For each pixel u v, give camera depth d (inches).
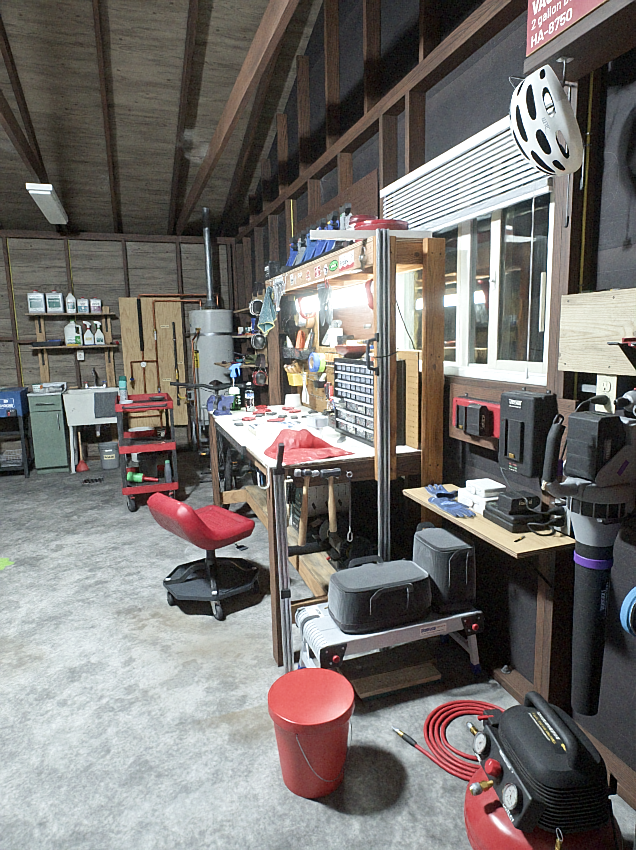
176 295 254.97
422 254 90.71
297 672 73.00
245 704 83.72
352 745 74.89
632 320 58.40
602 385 63.30
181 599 109.03
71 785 69.27
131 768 71.78
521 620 86.07
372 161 123.98
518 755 53.11
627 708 67.92
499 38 81.06
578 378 70.12
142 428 257.61
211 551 116.05
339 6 134.99
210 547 106.88
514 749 53.88
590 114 64.56
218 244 262.55
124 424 260.70
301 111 159.42
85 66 159.58
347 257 97.74
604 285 66.55
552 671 75.94
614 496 56.62
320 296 108.85
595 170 66.43
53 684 89.66
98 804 66.35
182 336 259.69
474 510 80.89
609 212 65.11
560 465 57.32
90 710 83.18
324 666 78.82
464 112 90.39
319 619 85.77
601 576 59.69
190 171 216.88
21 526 166.32
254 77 99.76
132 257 251.47
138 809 65.51
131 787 68.74
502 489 79.97
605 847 50.44
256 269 225.34
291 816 64.08
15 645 101.41
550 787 49.85
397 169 113.27
